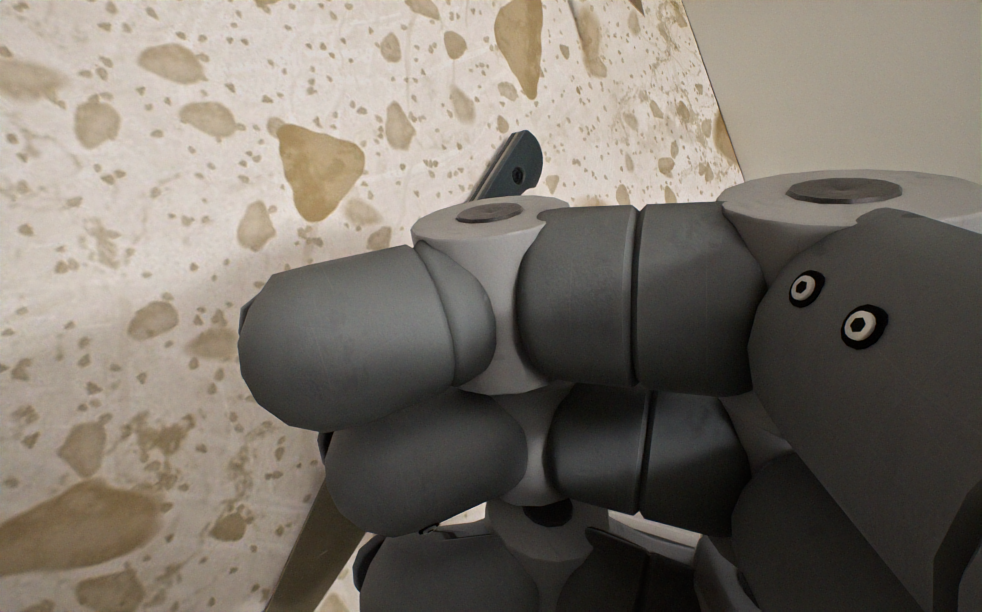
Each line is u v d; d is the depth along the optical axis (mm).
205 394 193
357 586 97
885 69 397
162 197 190
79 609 164
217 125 205
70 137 175
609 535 93
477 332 66
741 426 73
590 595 88
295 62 228
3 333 159
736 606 82
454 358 67
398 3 267
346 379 59
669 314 57
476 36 300
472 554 90
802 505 62
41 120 170
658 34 433
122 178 183
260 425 204
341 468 78
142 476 178
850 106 423
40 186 168
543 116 330
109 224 179
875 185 56
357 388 60
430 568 87
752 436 72
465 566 88
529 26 330
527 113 320
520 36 324
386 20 261
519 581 90
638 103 402
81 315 172
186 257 193
